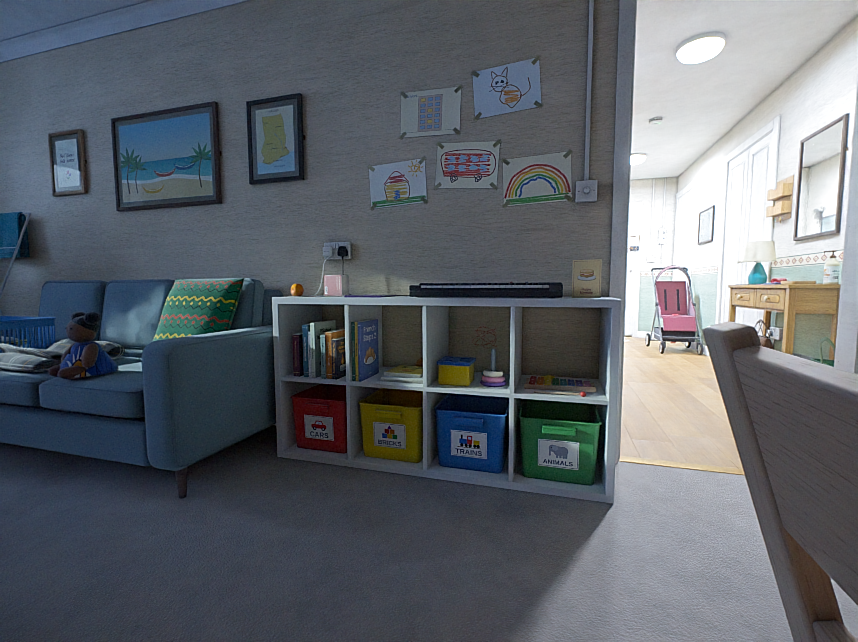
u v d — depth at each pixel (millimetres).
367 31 2042
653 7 2398
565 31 1781
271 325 2077
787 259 3161
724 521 1396
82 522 1400
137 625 973
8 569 1167
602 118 1766
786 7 2401
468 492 1597
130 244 2614
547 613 1005
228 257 2399
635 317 6409
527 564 1182
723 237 4362
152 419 1475
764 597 1055
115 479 1714
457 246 1996
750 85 3334
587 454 1568
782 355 188
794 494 194
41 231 2844
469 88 1919
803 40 2725
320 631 954
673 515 1433
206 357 1579
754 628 959
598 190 1793
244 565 1181
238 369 1745
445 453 1741
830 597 218
